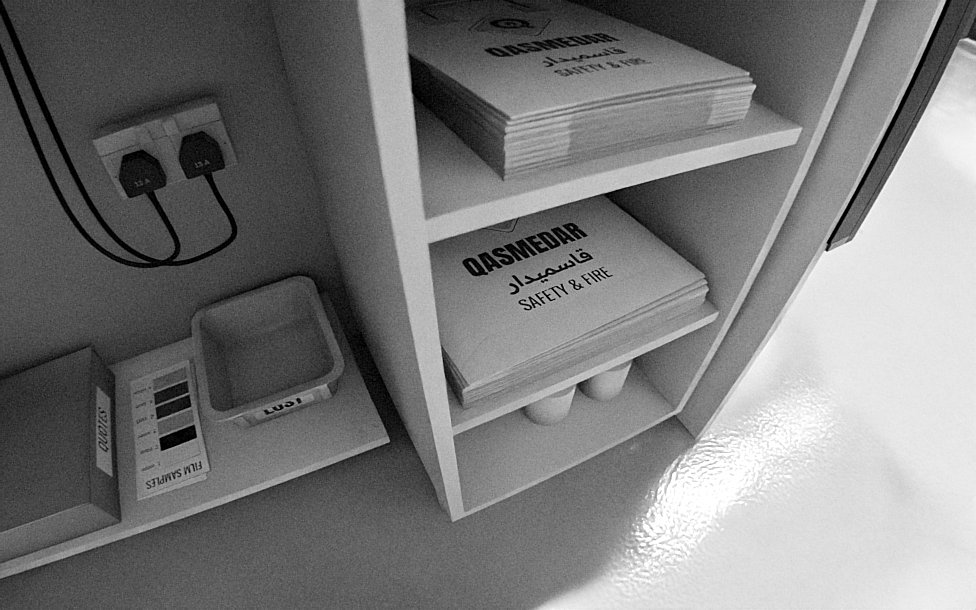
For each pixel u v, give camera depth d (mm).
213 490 567
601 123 309
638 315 512
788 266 502
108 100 464
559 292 527
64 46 402
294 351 719
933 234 1189
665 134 344
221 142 536
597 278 543
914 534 636
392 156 228
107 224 559
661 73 335
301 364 703
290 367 698
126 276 620
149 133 484
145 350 718
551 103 290
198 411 644
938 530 635
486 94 300
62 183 494
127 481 565
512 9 458
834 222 433
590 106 297
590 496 713
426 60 347
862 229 1187
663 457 755
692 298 541
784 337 926
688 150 343
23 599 546
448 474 510
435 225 286
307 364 703
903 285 1037
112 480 548
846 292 1017
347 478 729
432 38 386
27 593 553
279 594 602
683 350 663
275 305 734
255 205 651
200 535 651
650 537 667
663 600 603
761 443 767
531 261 561
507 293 526
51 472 493
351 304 827
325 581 619
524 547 660
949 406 799
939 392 822
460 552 655
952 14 278
